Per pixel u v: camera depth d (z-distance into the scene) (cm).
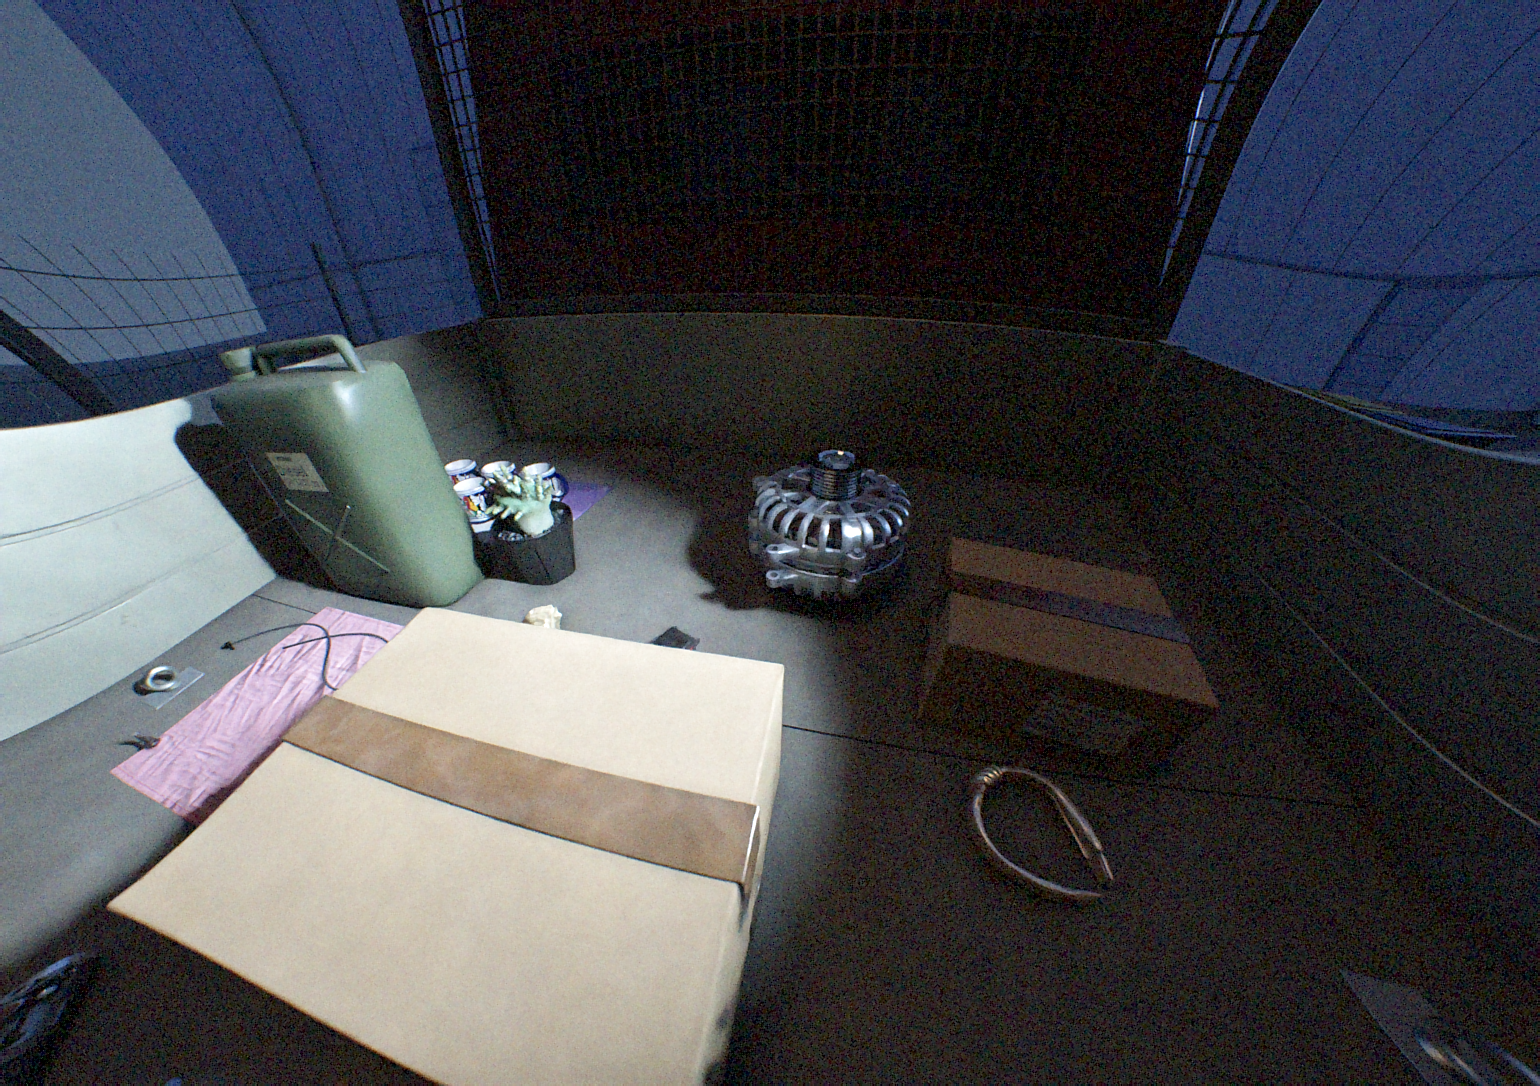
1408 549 40.6
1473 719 34.1
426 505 65.5
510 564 84.5
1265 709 54.4
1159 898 37.3
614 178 96.1
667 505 104.0
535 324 119.9
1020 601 51.2
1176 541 83.3
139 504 57.5
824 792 48.3
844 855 42.7
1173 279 82.1
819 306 104.5
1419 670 38.3
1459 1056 26.5
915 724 55.4
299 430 51.4
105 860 37.1
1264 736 50.9
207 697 55.4
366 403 53.3
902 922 37.7
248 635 66.8
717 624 70.7
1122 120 73.1
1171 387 87.9
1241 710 54.6
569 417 137.6
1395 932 32.5
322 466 55.2
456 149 97.5
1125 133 74.3
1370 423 45.6
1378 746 41.0
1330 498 50.8
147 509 58.6
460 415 123.6
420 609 73.3
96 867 36.6
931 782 48.9
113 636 56.0
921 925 37.4
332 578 74.0
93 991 29.8
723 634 68.9
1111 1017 30.2
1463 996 29.5
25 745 47.6
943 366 104.0
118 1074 26.5
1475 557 35.2
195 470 64.5
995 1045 29.7
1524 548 32.7
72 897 34.7
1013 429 109.2
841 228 99.5
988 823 44.8
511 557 73.6
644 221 106.7
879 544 62.3
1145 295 91.9
